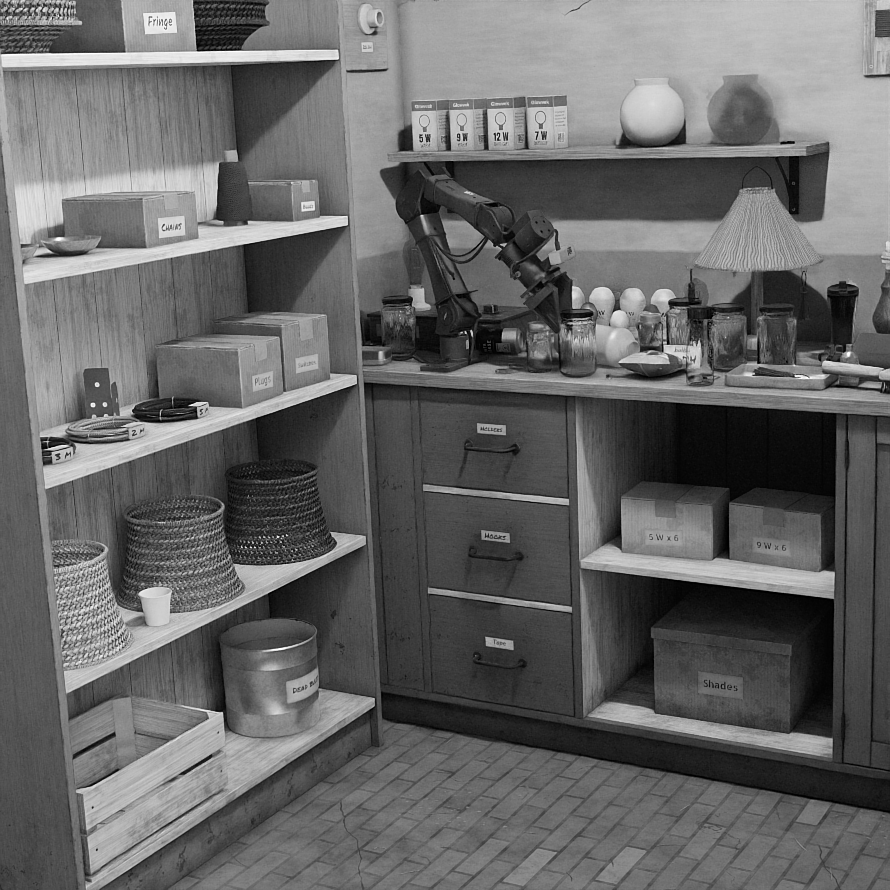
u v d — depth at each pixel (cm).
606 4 376.1
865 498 308.7
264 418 361.2
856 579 313.2
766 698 338.9
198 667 350.7
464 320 352.9
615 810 329.2
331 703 360.6
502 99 380.3
